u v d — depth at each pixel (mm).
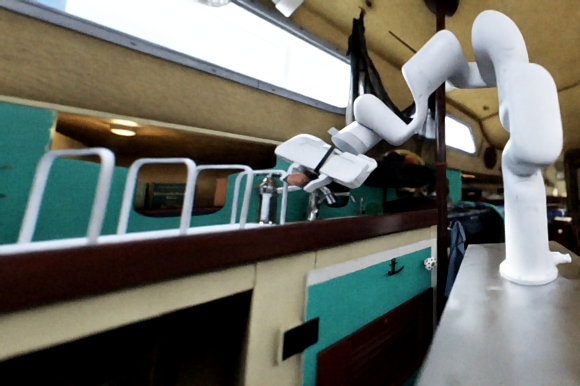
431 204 635
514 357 169
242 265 251
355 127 441
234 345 432
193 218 439
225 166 339
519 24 824
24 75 323
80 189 344
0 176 298
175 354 292
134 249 183
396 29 750
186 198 266
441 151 586
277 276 278
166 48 424
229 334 620
